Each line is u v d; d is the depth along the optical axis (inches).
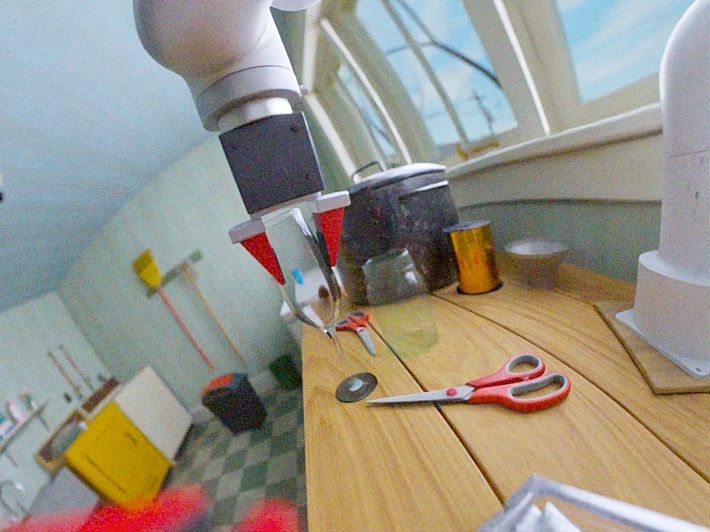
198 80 2.70
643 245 4.79
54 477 45.06
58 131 14.10
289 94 3.75
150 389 85.50
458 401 8.40
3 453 33.96
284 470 59.11
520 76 5.01
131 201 57.94
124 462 61.26
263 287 80.70
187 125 38.97
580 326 7.30
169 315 82.22
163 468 76.50
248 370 96.85
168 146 43.54
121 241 64.85
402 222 14.77
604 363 5.40
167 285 76.38
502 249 19.74
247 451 72.58
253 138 4.40
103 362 88.65
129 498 57.60
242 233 6.35
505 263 16.23
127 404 71.72
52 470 46.84
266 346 92.18
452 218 15.19
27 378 49.76
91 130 19.81
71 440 49.49
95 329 80.39
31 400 47.16
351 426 10.17
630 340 4.67
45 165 18.02
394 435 8.70
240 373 76.56
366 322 18.57
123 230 62.90
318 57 21.65
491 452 6.19
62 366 67.16
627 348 4.76
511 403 6.65
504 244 19.01
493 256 12.46
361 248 17.19
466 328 11.77
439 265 16.37
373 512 6.66
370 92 20.75
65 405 64.61
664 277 2.46
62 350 68.48
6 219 19.06
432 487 6.39
